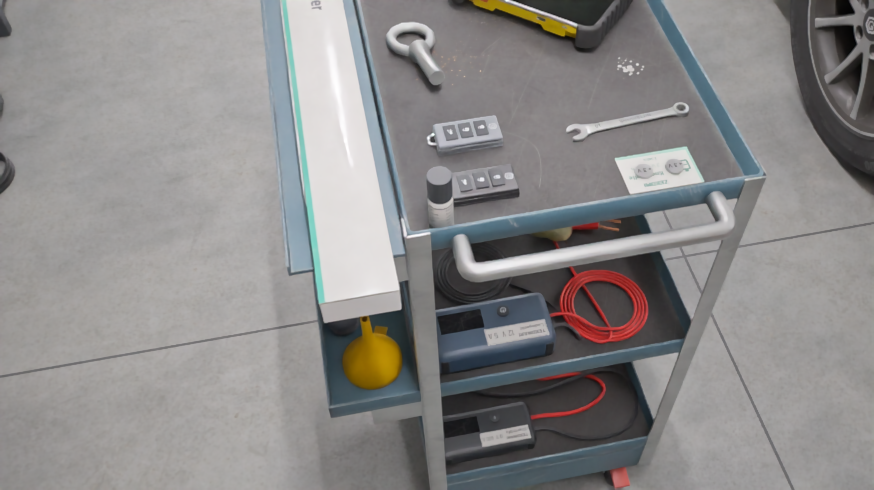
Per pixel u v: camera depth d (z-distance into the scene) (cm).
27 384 175.4
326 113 96.9
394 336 121.1
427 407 116.4
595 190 93.1
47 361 178.6
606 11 106.2
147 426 168.7
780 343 175.7
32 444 167.0
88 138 219.6
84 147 217.6
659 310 122.4
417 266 90.5
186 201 205.1
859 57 192.6
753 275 186.5
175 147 216.6
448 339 114.7
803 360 173.1
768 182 203.0
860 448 161.1
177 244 197.0
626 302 123.4
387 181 94.9
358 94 98.7
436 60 107.4
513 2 108.1
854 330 177.1
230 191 206.7
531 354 116.4
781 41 234.5
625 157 95.8
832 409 166.2
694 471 159.4
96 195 207.2
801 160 207.0
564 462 142.1
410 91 103.9
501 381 115.1
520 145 97.7
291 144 99.0
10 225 202.2
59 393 173.9
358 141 93.9
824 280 185.1
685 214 197.7
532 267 85.4
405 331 121.6
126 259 194.7
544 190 93.3
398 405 114.9
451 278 127.0
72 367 177.5
